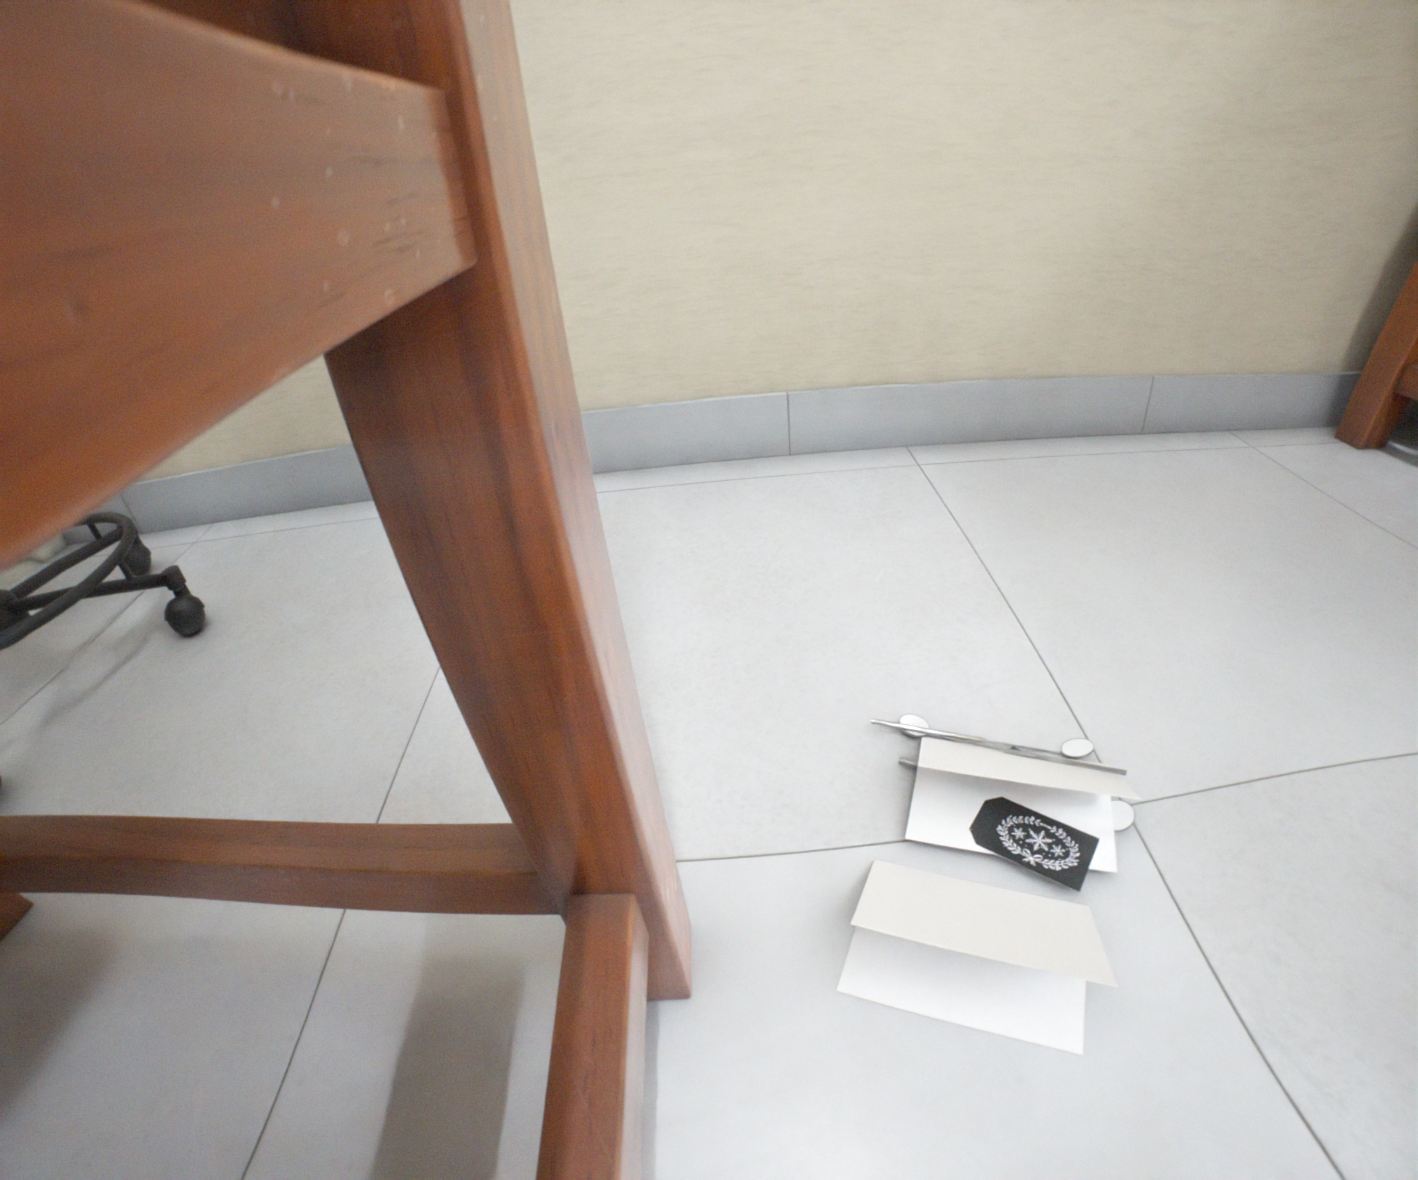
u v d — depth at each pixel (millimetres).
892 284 867
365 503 1026
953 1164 284
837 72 712
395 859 316
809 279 865
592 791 251
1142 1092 296
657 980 357
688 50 697
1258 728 485
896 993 366
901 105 733
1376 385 842
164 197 51
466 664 213
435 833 329
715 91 726
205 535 1008
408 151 104
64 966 400
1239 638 577
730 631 675
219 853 319
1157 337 898
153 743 597
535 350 166
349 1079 339
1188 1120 282
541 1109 325
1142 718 516
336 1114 322
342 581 830
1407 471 816
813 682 603
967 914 373
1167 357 916
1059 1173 273
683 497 924
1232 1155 269
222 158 58
